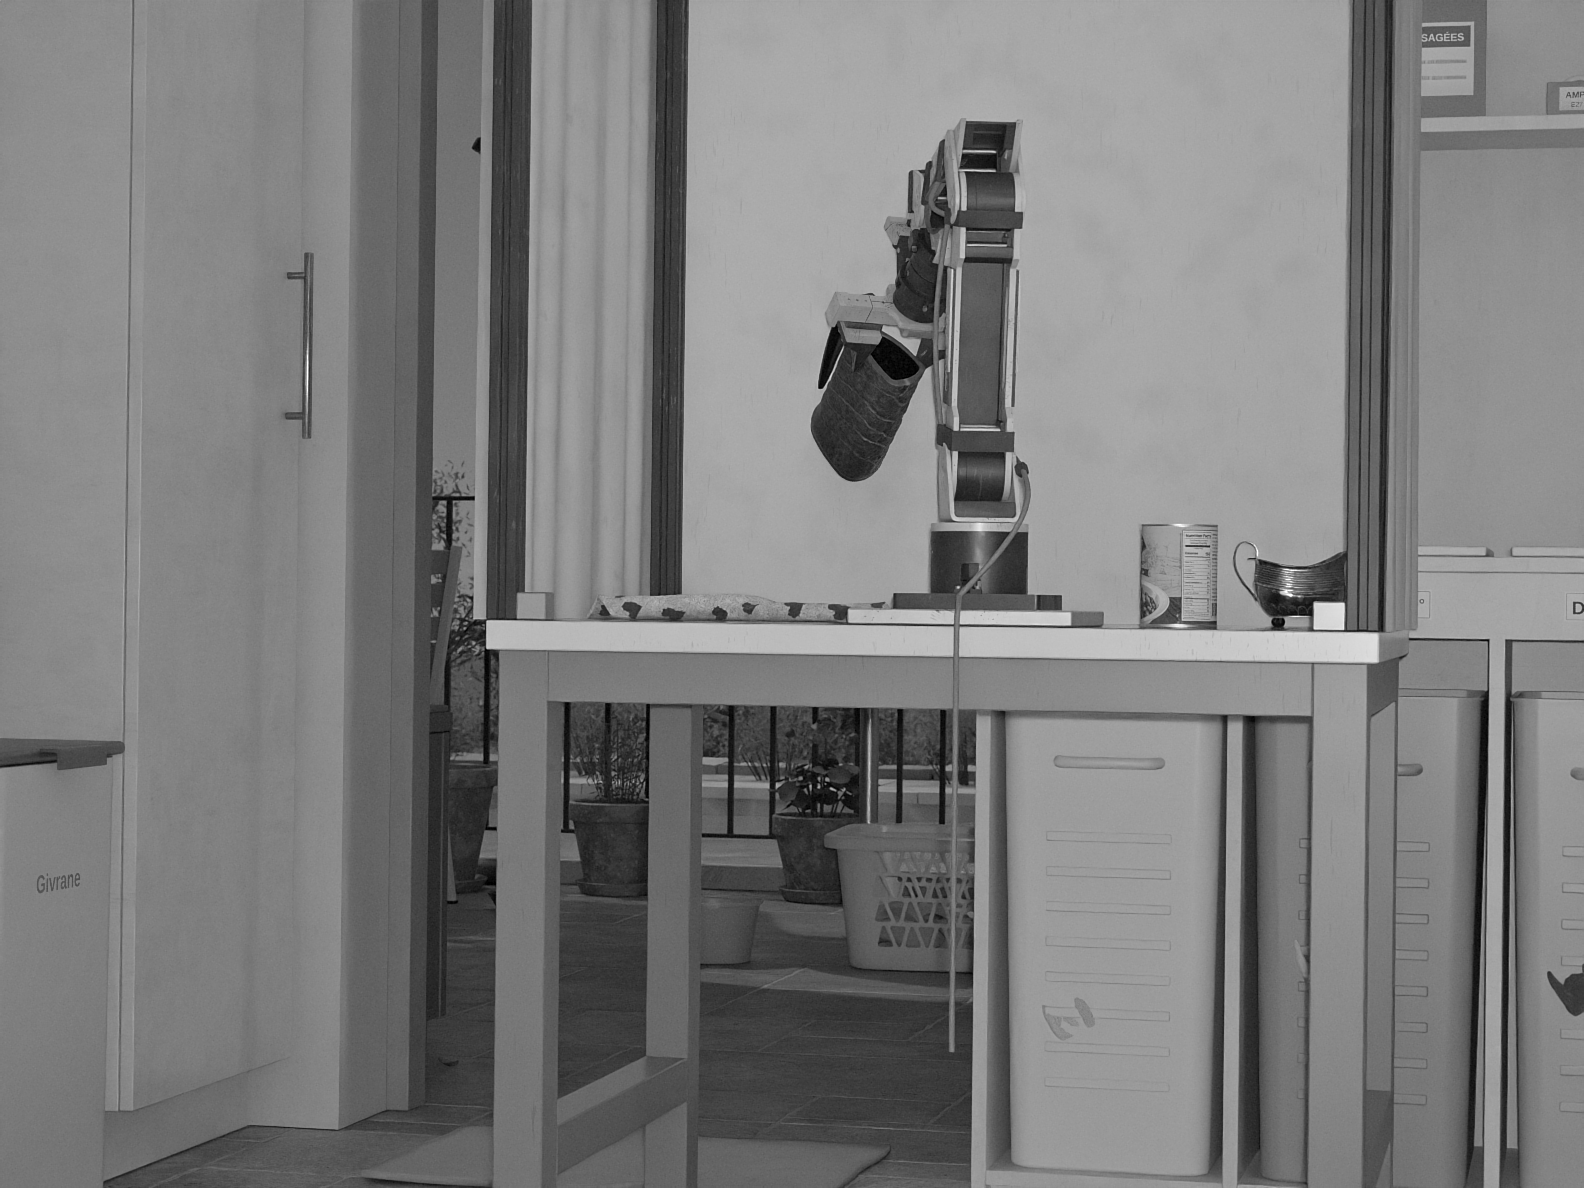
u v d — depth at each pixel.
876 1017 5.658
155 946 3.974
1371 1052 3.407
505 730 3.078
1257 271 3.503
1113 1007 3.782
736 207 3.643
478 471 3.082
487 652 8.276
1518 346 4.024
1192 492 3.523
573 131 3.359
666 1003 3.589
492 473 3.073
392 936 4.573
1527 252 4.022
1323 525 3.486
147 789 3.947
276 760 4.334
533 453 3.227
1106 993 3.784
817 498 3.621
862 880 6.354
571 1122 3.160
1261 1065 3.755
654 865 3.593
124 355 3.925
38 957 3.698
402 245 4.576
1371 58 2.887
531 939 3.071
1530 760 3.663
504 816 3.078
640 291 3.589
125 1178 4.021
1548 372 4.015
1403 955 3.696
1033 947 3.805
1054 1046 3.797
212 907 4.137
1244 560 3.505
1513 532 4.024
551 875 3.088
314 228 4.421
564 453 3.346
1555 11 4.016
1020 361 3.567
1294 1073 3.731
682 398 3.643
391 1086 4.572
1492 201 4.033
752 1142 4.278
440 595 7.636
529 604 3.065
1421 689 4.016
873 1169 4.146
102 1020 3.861
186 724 4.055
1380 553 2.882
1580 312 4.006
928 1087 4.852
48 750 3.681
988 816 3.799
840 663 3.002
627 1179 4.009
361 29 4.443
